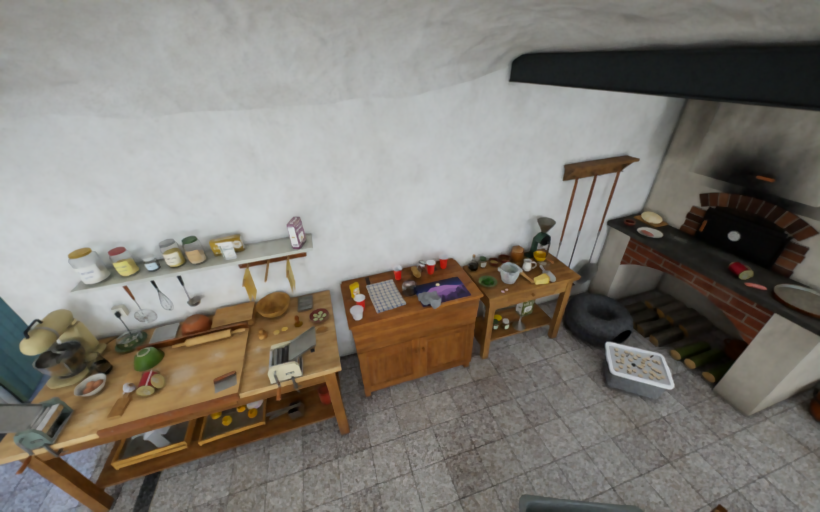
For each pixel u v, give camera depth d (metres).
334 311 2.743
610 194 2.892
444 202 2.508
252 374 1.929
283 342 1.962
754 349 2.273
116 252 1.845
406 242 2.598
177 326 2.290
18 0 0.980
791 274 2.276
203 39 1.445
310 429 2.470
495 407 2.556
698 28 1.097
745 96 1.026
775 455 2.176
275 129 1.893
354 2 1.308
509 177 2.568
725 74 1.063
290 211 2.176
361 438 2.395
